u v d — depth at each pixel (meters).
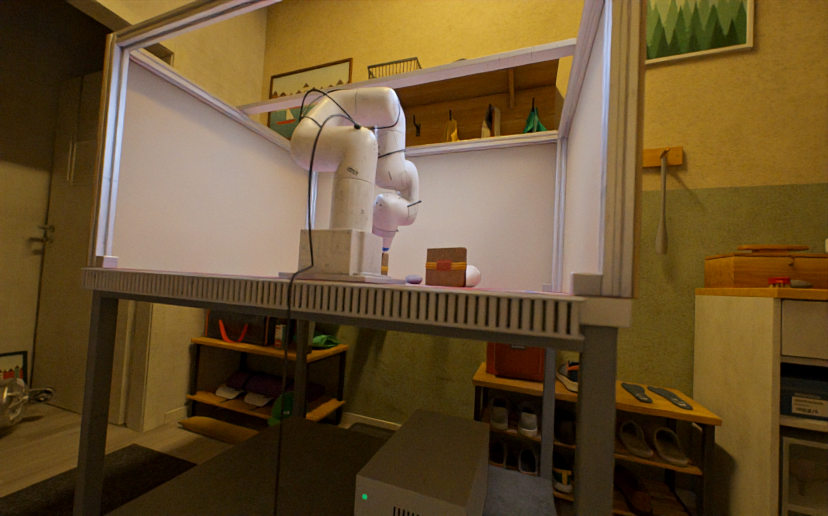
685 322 1.292
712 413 1.029
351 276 0.482
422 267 1.233
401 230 1.274
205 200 0.972
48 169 1.957
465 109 1.642
